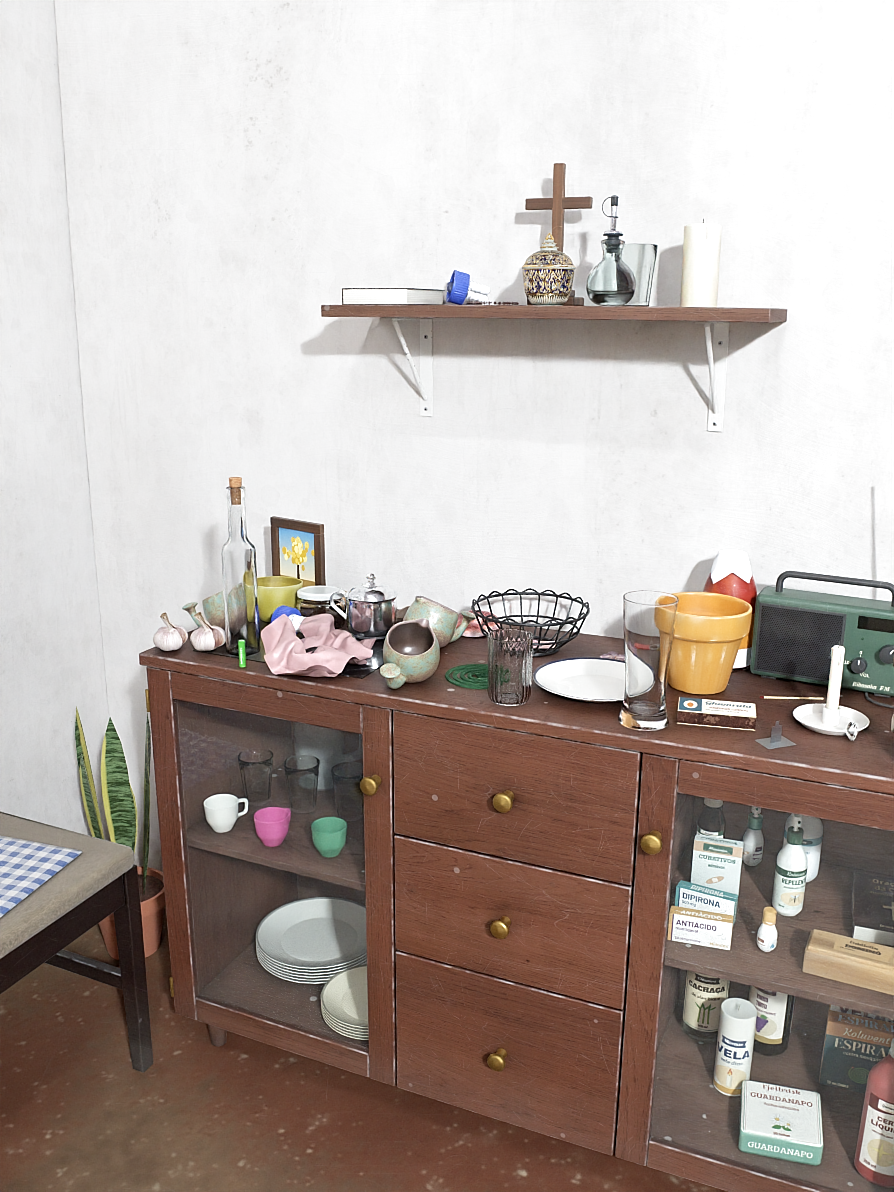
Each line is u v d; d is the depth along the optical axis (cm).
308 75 184.7
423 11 173.6
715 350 167.7
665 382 172.6
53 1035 200.5
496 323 181.9
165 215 203.9
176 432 215.5
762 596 160.8
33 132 202.7
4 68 194.2
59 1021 204.6
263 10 185.1
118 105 202.2
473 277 181.6
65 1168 168.6
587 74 165.5
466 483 191.7
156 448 218.6
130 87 200.1
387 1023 172.8
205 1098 185.0
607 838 147.6
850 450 163.4
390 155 182.2
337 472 202.2
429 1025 169.2
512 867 155.2
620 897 149.0
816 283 159.5
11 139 198.1
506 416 185.4
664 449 175.4
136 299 211.5
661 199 165.7
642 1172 169.2
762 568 173.6
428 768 157.0
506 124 172.7
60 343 216.4
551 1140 176.1
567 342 177.7
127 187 205.9
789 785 134.9
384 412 195.0
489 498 190.6
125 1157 171.3
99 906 174.9
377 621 177.6
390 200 184.3
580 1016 156.8
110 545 230.2
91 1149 172.8
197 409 211.9
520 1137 176.7
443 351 187.2
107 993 213.5
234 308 202.7
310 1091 187.1
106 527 229.5
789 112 155.0
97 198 209.5
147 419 217.7
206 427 212.1
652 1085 154.7
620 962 151.6
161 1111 181.7
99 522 229.9
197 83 194.0
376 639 180.2
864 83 150.0
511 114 172.0
